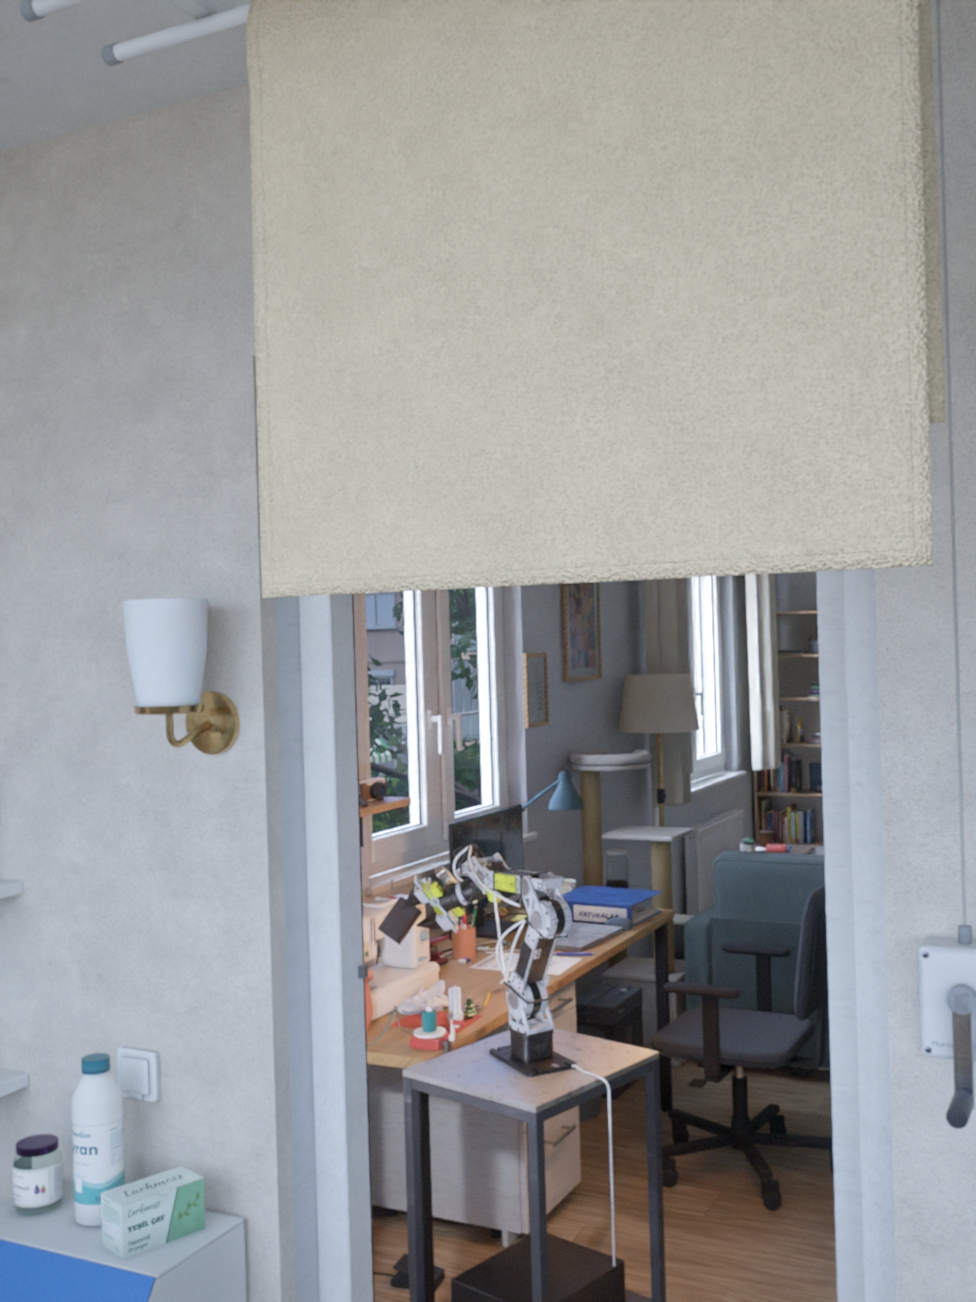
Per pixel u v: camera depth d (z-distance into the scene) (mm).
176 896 2069
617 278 875
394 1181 3882
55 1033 2190
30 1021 2216
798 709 8358
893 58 794
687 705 5885
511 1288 2977
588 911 4578
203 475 2033
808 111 817
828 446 814
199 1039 2052
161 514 2072
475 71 921
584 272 885
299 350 991
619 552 877
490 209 917
